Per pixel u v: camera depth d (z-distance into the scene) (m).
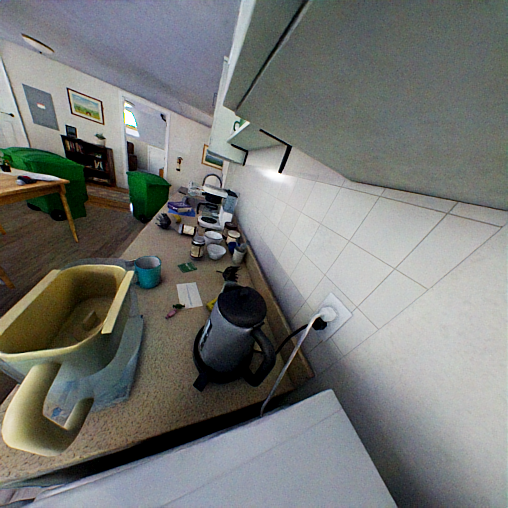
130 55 1.422
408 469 0.194
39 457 0.188
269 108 0.156
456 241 0.184
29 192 1.065
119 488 0.092
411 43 0.055
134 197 2.417
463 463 0.155
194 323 0.455
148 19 0.901
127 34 1.114
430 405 0.187
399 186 0.231
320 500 0.115
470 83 0.059
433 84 0.066
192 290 0.563
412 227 0.229
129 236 2.095
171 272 0.605
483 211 0.166
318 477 0.126
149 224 0.872
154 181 2.306
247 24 0.076
